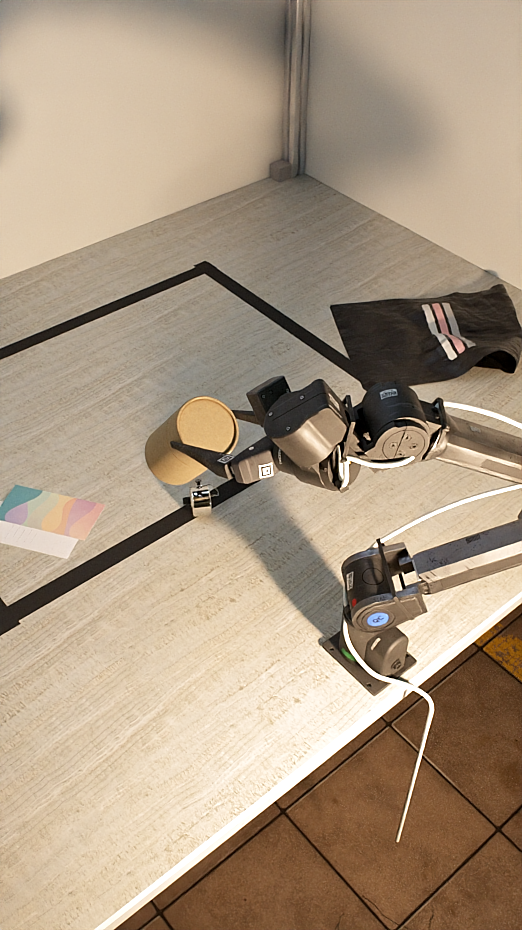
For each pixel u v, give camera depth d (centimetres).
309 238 195.8
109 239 195.0
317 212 204.2
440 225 190.9
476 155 175.1
